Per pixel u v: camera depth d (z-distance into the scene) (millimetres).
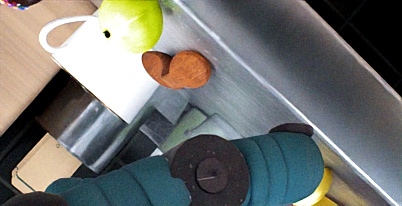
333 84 371
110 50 669
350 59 371
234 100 522
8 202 150
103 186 155
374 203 423
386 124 379
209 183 160
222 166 162
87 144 832
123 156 966
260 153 169
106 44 670
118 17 374
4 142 935
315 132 373
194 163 161
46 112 844
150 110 861
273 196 169
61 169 851
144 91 689
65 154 849
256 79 366
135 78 676
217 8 356
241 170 164
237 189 163
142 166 159
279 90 366
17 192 945
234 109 577
